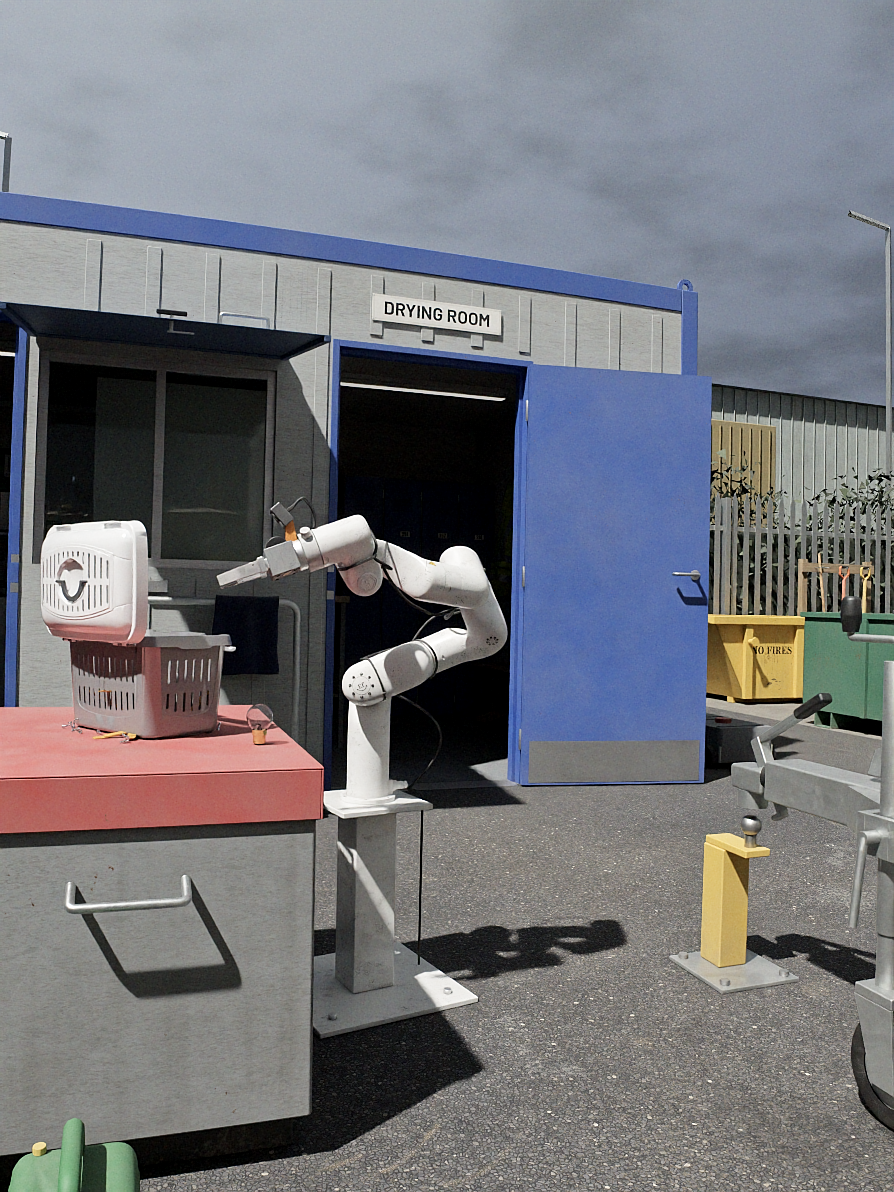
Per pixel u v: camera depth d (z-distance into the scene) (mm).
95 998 1289
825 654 6736
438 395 6309
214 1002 1343
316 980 2064
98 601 1551
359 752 2025
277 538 1690
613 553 4457
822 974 2166
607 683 4449
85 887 1285
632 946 2345
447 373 5686
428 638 2041
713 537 11653
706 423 4535
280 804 1368
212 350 3945
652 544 4488
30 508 3749
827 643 6719
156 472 3936
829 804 1837
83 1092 1282
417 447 7431
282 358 3982
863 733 6445
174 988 1325
